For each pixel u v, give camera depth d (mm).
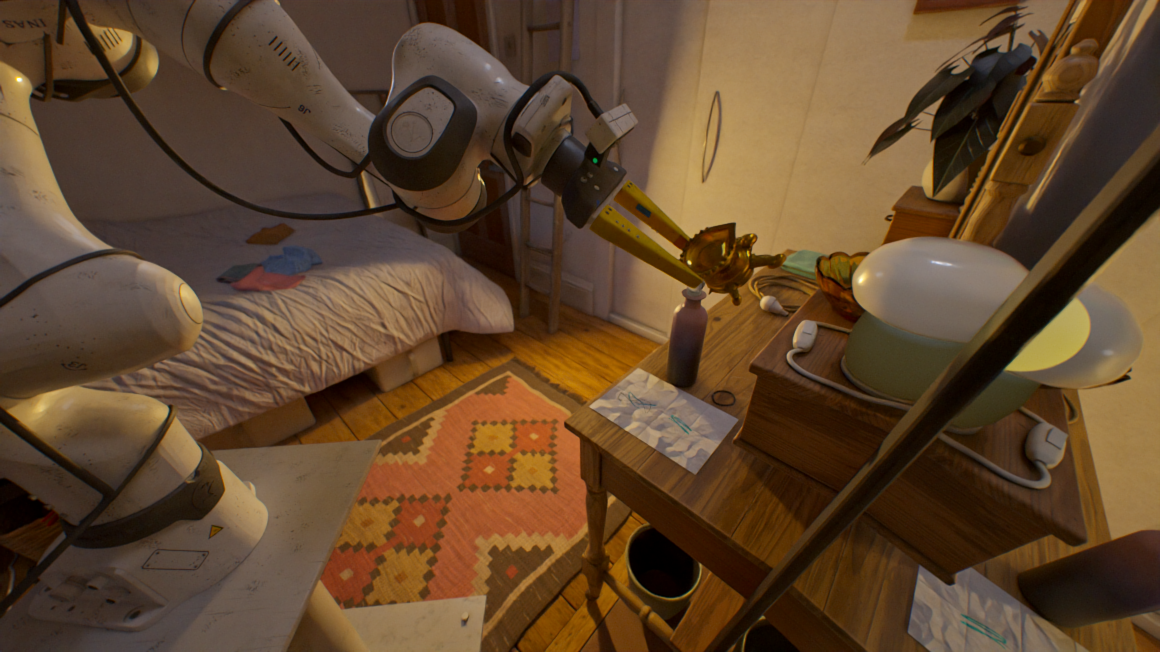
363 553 1249
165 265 1667
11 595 352
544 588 1159
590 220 392
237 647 431
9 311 316
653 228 479
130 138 1920
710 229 455
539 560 1227
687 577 1109
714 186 1683
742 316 1083
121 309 347
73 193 1855
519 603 1127
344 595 1148
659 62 1665
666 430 729
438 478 1482
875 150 1047
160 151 2003
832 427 418
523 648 1044
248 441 1534
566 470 1510
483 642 1050
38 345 323
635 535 1106
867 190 1324
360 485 605
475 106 388
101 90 432
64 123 1772
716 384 840
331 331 1533
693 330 754
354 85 2497
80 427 382
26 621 454
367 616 1090
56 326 326
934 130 922
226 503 498
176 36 356
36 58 382
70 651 430
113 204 1953
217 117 2107
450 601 1120
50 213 356
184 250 1821
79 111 1789
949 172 938
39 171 368
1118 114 586
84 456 374
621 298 2371
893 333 366
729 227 436
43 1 353
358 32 2419
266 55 388
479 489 1441
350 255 1754
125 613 451
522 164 402
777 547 547
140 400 431
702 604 936
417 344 1892
